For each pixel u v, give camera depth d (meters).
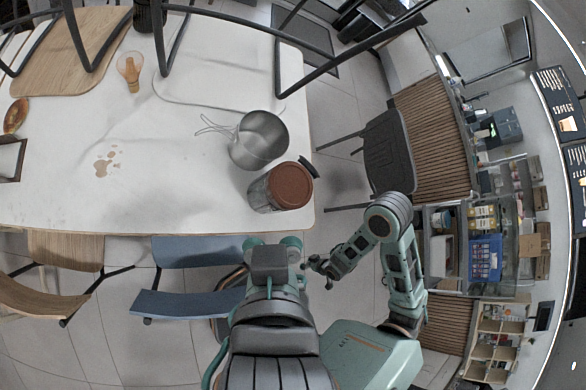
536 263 1.800
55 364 0.342
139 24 0.324
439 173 1.862
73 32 0.134
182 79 0.421
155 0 0.159
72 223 0.262
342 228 1.646
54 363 0.340
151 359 0.760
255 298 0.144
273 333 0.120
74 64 0.248
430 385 1.025
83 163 0.288
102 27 0.281
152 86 0.383
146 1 0.271
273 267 0.156
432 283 1.491
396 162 0.943
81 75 0.266
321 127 1.697
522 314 1.957
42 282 0.426
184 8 0.199
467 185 1.586
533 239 1.013
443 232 1.684
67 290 0.581
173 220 0.391
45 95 0.206
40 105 0.204
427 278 1.407
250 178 0.501
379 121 1.040
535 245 0.983
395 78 2.285
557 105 0.820
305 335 0.122
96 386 0.474
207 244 0.682
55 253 0.363
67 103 0.257
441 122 1.811
